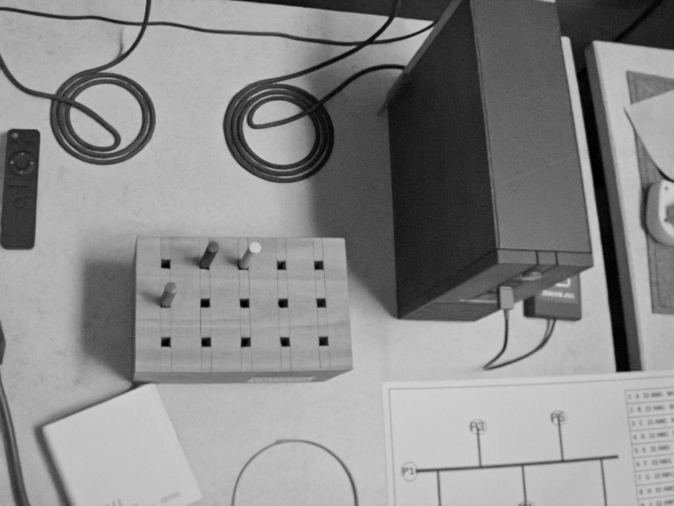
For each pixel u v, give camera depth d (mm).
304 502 872
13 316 913
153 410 864
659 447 946
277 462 887
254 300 843
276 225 1001
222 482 870
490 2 837
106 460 836
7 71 1028
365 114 1081
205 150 1029
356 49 1040
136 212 984
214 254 795
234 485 870
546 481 913
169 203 994
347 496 880
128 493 825
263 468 882
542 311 980
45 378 890
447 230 842
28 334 907
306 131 1059
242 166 1024
